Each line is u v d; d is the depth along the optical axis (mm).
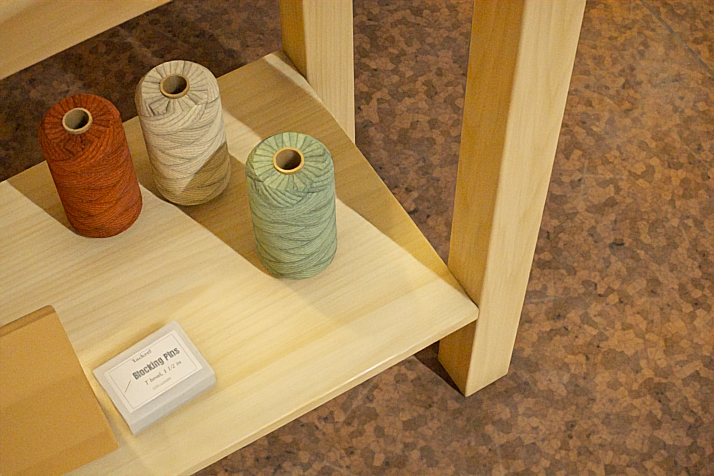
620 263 1398
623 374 1325
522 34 820
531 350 1342
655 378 1322
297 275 1141
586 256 1404
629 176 1461
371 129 1500
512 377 1325
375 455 1280
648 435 1287
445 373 1329
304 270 1135
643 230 1421
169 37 1581
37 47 493
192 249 1180
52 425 976
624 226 1424
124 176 1122
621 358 1335
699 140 1489
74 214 1147
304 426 1298
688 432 1288
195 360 1085
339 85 1320
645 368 1328
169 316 1142
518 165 962
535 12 806
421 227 1426
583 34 1578
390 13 1598
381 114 1511
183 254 1177
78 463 1050
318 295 1153
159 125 1086
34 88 1540
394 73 1545
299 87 1281
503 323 1204
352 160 1232
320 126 1255
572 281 1387
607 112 1512
